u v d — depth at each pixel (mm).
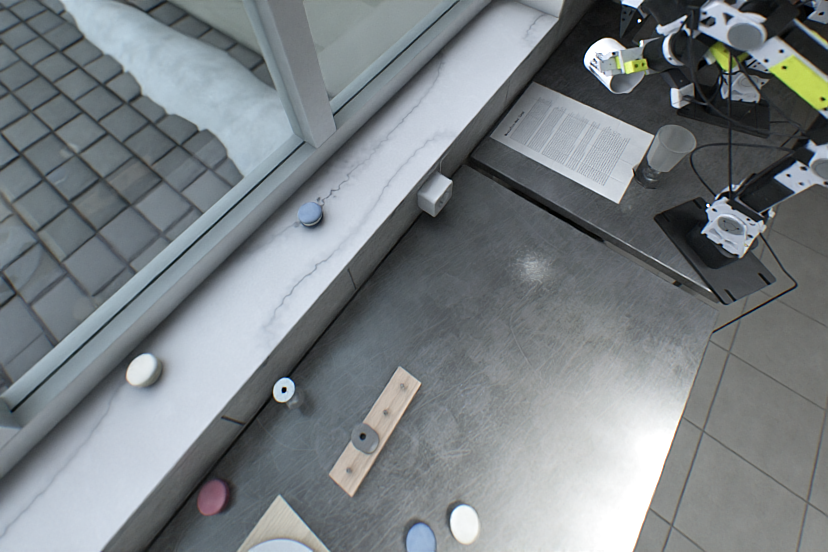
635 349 883
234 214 868
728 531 1388
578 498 752
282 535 734
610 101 1258
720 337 1713
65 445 705
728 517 1408
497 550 718
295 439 816
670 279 1849
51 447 704
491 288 963
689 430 1544
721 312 1766
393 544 726
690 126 1197
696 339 889
